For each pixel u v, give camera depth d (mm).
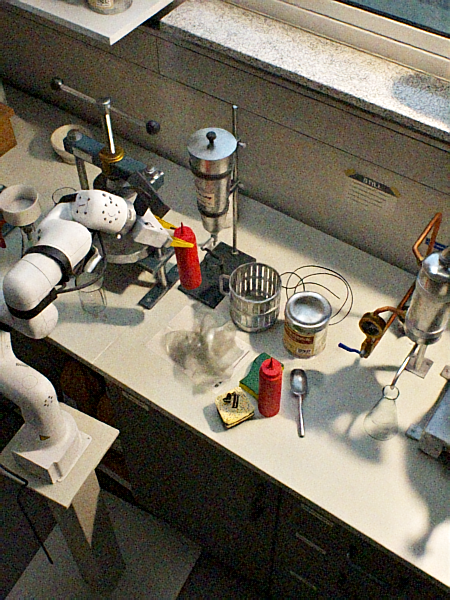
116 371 1824
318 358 1847
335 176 1981
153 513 2421
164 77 2052
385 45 1683
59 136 2309
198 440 1786
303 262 2052
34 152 2351
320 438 1706
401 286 1996
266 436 1709
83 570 2274
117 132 2428
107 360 1844
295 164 2040
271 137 2026
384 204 1942
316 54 1718
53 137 2280
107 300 1967
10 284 1317
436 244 1927
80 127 2310
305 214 2152
